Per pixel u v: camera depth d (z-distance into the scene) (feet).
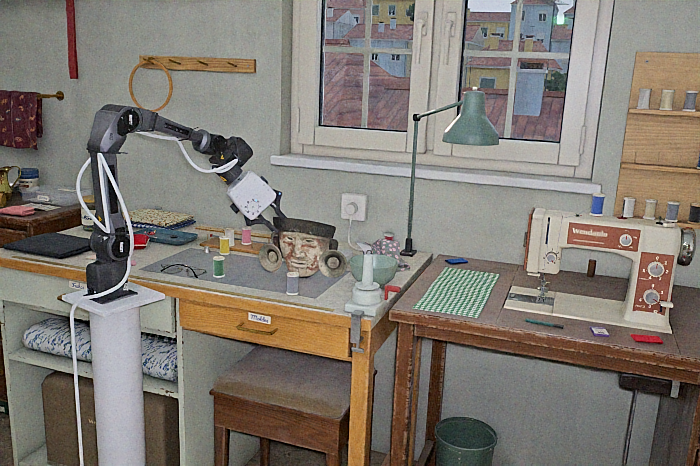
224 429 6.048
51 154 8.369
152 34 7.484
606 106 6.010
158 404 6.217
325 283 5.756
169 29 7.395
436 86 6.747
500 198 6.524
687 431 4.862
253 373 6.071
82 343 6.408
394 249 6.336
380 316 5.202
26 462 6.851
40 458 6.929
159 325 5.737
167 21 7.381
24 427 6.887
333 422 5.570
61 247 6.319
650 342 4.710
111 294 4.866
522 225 6.507
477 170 6.730
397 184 6.862
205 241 6.853
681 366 4.533
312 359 6.406
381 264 5.898
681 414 5.164
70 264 6.013
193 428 6.123
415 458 7.496
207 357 6.213
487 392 7.018
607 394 6.578
